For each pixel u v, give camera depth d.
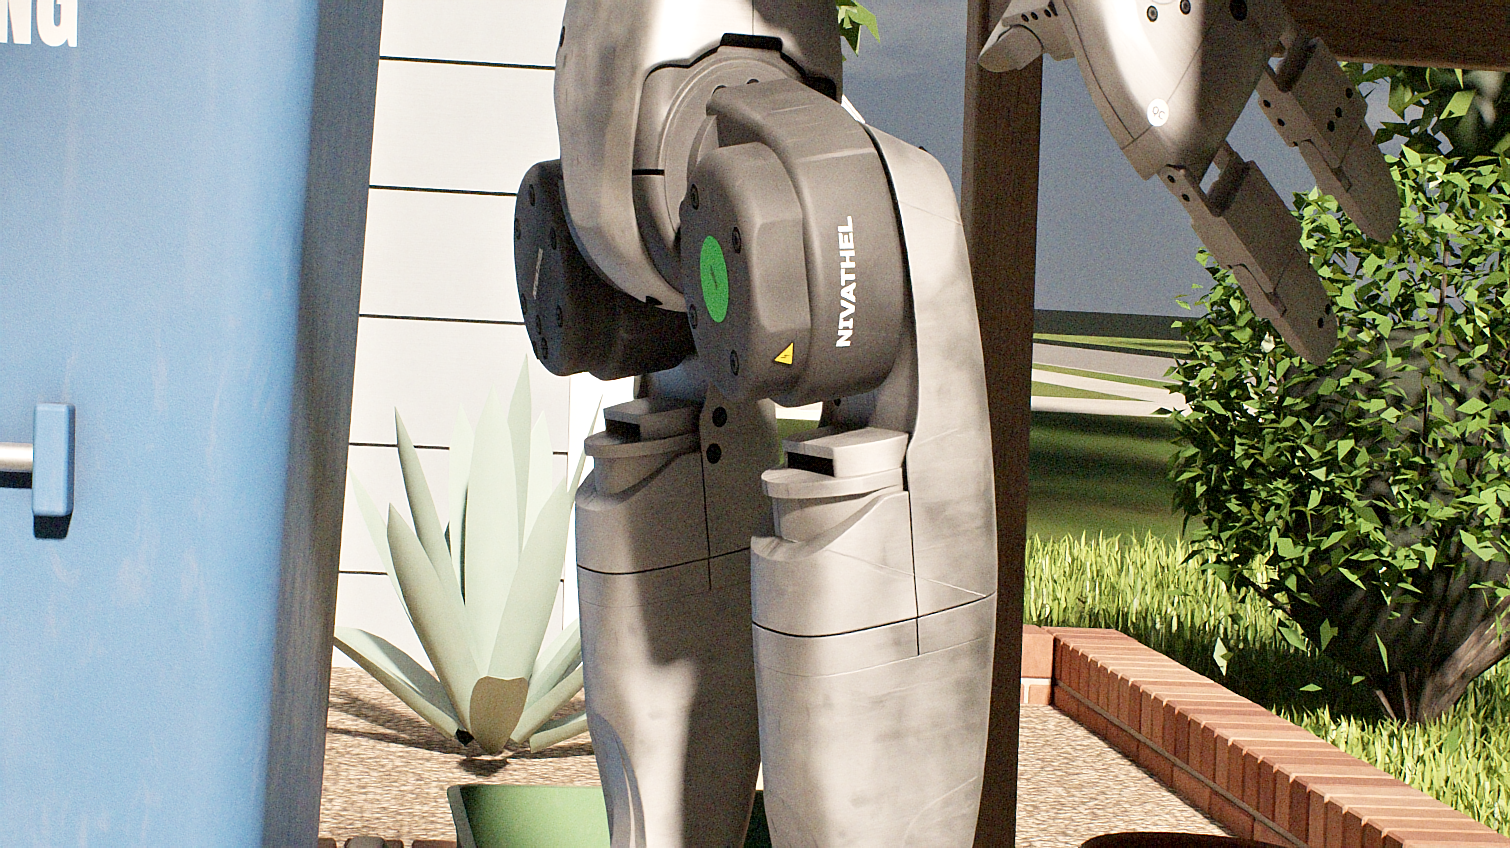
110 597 1.831
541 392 4.736
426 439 4.712
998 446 1.777
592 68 1.244
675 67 1.209
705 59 1.215
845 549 1.147
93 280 1.816
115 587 1.831
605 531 1.371
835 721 1.155
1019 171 1.772
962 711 1.177
